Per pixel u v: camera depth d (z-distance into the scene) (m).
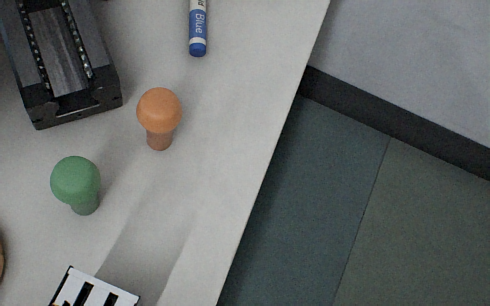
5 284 0.386
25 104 0.389
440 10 0.743
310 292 0.920
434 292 0.953
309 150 1.016
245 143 0.453
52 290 0.389
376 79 0.928
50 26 0.442
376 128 1.050
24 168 0.418
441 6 0.736
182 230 0.419
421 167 1.039
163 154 0.439
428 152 1.048
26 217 0.405
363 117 1.036
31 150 0.424
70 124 0.437
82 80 0.429
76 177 0.352
